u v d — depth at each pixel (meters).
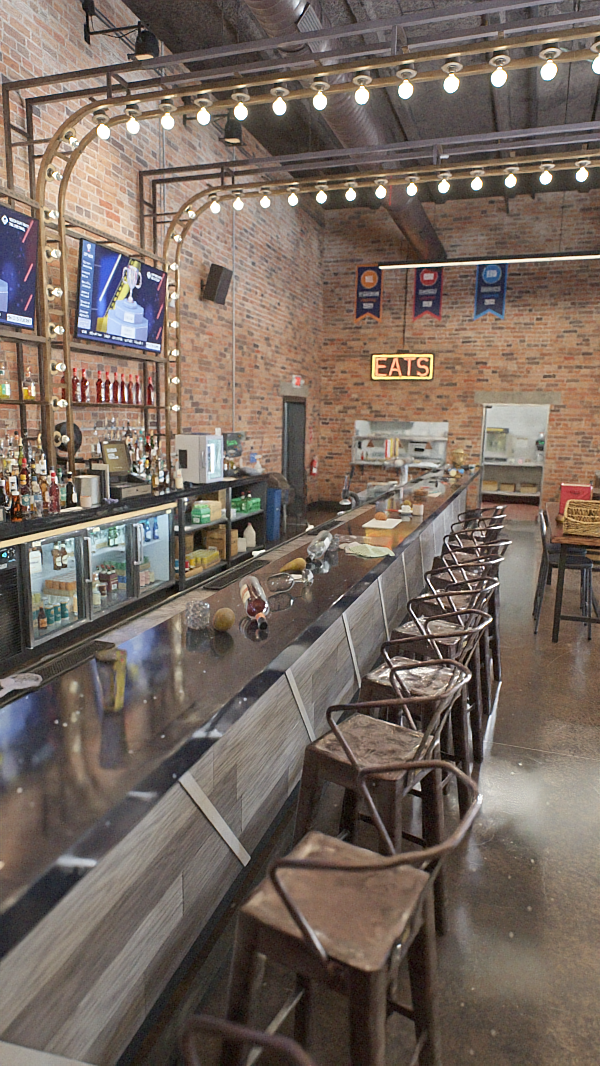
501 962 2.230
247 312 9.441
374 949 1.337
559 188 10.947
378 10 6.278
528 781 3.356
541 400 11.716
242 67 4.572
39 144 5.368
